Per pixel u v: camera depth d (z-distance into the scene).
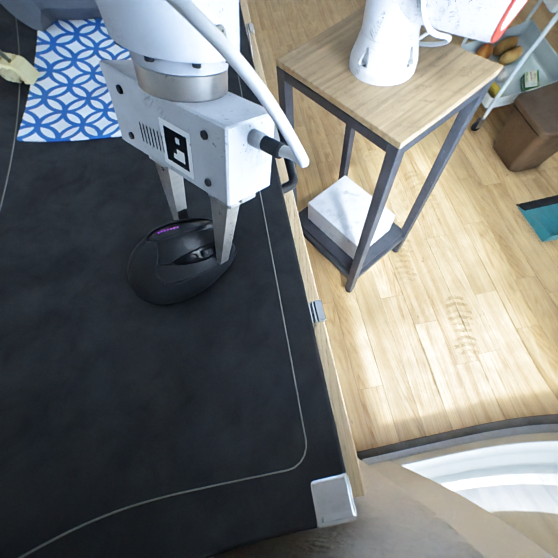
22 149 0.450
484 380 1.131
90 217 0.396
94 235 0.384
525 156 1.435
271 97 0.155
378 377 1.152
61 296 0.350
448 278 1.307
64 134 0.458
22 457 0.286
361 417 1.098
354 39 0.745
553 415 1.080
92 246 0.377
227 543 0.251
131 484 0.270
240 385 0.301
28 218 0.399
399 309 1.259
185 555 0.250
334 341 1.215
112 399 0.301
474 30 0.526
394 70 0.642
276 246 0.366
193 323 0.330
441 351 1.182
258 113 0.208
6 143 0.454
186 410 0.294
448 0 0.516
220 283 0.348
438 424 1.077
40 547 0.261
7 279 0.362
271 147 0.197
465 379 1.135
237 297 0.340
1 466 0.285
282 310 0.331
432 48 0.714
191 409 0.294
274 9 2.253
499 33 0.537
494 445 0.926
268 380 0.302
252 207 0.391
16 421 0.298
